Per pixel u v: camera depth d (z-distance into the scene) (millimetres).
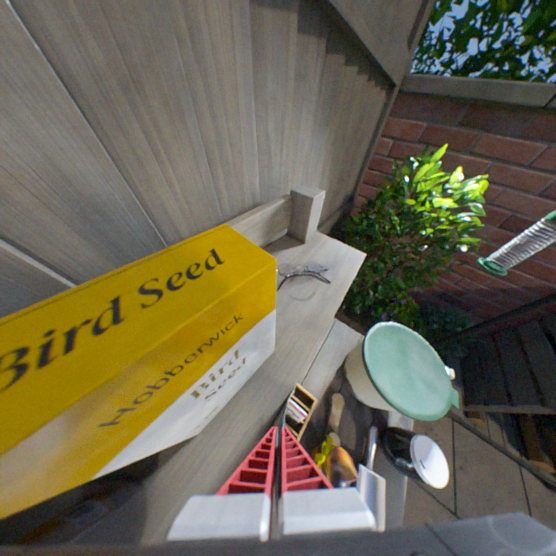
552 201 578
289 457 77
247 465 70
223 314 68
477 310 967
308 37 224
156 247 195
